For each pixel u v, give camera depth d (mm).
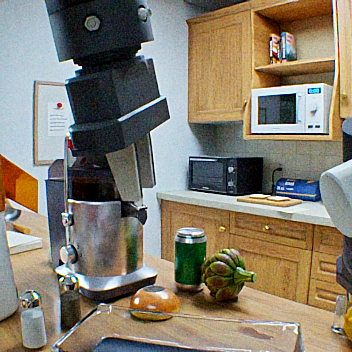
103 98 298
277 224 1976
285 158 2557
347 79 1872
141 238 760
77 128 302
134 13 290
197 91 2700
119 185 362
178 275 754
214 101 2581
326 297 1774
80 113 314
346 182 305
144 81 339
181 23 2676
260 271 2070
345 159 373
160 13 2535
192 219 2453
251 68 2338
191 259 740
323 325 588
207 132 2946
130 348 519
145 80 341
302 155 2457
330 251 1751
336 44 1897
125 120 307
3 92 1861
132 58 310
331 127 1878
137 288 739
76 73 318
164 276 849
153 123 349
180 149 2763
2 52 1832
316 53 2320
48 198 816
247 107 2301
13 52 1873
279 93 2108
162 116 365
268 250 2024
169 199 2541
